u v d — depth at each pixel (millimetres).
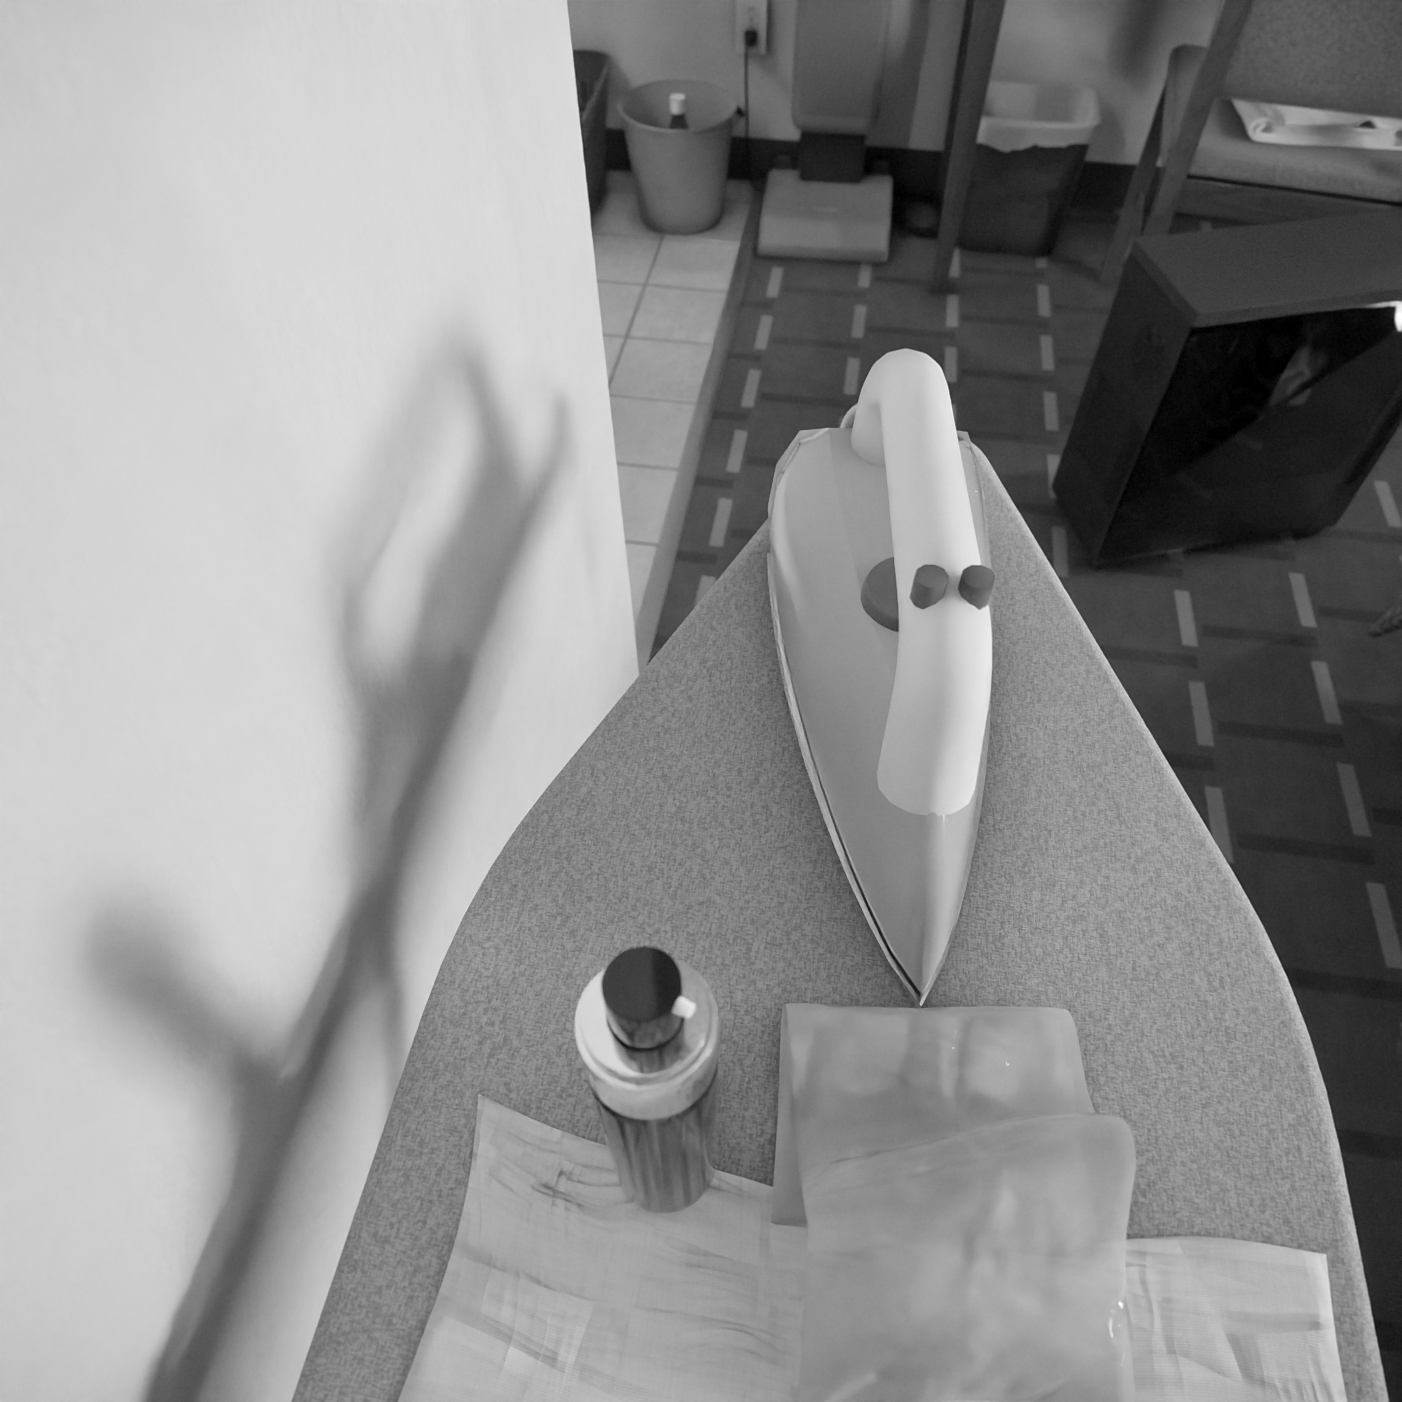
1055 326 2181
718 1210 358
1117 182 2444
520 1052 393
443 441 489
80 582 263
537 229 587
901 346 2138
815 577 461
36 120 232
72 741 267
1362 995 1286
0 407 232
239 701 343
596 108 2294
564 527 724
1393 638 1646
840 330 2174
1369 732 1533
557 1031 398
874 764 404
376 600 437
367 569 425
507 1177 365
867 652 420
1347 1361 330
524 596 649
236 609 335
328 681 403
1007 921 425
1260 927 425
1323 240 1449
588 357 732
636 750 479
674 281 2292
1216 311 1342
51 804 263
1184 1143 372
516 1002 405
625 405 2021
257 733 356
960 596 349
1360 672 1603
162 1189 332
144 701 294
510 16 507
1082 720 488
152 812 304
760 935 422
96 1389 310
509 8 504
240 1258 389
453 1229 356
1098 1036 396
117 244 262
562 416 684
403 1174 366
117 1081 303
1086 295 2252
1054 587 541
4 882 250
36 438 243
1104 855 444
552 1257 350
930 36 2265
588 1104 381
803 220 2318
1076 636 520
